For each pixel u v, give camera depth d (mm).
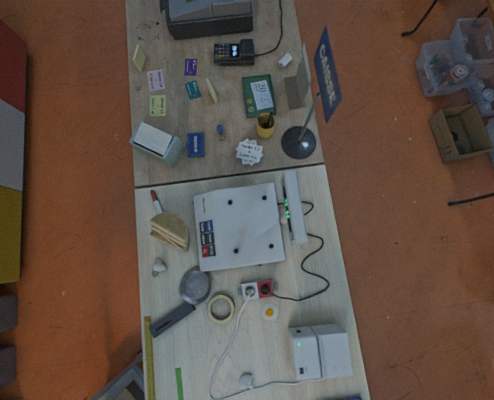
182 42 1309
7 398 1804
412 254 2005
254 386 1021
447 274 1978
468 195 2095
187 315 1069
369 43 2353
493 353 1877
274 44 1310
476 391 1830
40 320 1899
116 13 2396
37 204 2059
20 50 2147
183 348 1045
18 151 2000
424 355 1872
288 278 1098
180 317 1048
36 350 1862
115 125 2189
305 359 917
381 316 1919
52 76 2271
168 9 1233
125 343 1874
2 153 1863
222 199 1071
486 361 1867
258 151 1184
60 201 2065
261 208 1065
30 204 2059
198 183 1173
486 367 1859
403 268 1985
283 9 1350
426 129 2200
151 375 1025
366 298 1942
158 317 1066
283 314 1072
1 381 1719
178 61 1289
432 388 1832
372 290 1953
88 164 2123
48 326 1892
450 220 2056
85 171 2112
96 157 2135
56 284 1947
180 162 1191
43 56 2307
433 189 2102
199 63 1288
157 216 976
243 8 1201
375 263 1990
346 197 2085
